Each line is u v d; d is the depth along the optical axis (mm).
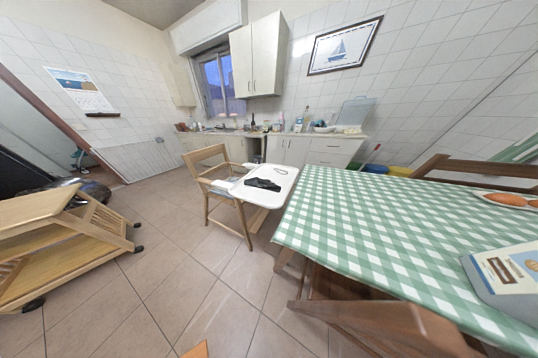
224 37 1370
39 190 1072
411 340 127
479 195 446
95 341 562
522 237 310
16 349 551
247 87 1389
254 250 913
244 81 1364
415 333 117
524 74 749
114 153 1696
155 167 2214
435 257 277
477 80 876
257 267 809
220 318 610
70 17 1147
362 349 316
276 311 624
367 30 951
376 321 157
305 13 1048
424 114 1084
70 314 645
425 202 440
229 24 1228
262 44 1098
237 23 1199
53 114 1224
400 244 306
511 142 702
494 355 490
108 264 865
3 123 1837
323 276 444
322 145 1223
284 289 702
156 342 552
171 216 1270
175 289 722
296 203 464
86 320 623
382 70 1043
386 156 1402
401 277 246
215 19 1256
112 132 1616
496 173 507
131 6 1327
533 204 396
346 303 222
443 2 772
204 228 1114
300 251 311
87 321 620
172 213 1310
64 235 619
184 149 2523
